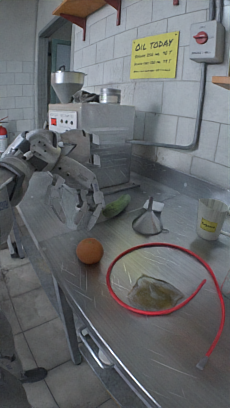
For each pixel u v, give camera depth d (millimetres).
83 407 675
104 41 1067
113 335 298
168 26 711
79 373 842
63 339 1022
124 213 686
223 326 301
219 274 432
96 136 539
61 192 379
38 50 2013
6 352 581
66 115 740
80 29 1241
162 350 273
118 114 750
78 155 473
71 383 785
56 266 441
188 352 266
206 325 312
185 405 188
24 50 2036
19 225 2084
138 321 326
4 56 1929
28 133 414
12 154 303
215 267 455
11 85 2129
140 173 1063
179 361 253
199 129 746
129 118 788
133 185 889
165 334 300
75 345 788
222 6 507
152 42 798
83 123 678
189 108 757
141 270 447
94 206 390
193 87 716
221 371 228
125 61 975
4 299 1220
